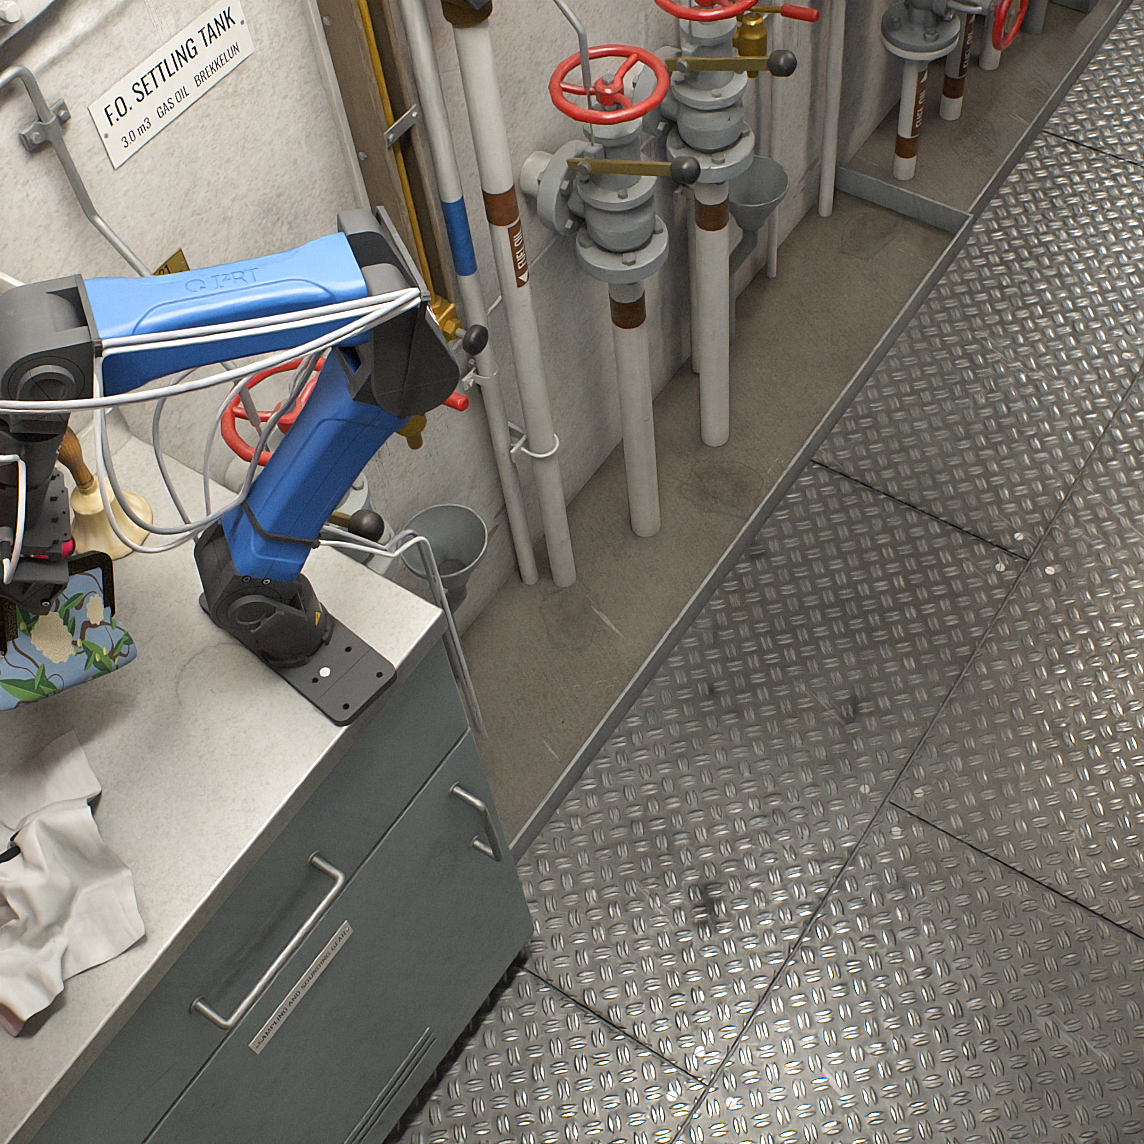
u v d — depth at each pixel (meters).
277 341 0.959
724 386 2.337
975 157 2.801
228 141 1.362
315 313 0.910
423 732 1.362
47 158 1.187
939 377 2.502
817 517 2.361
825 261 2.677
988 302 2.590
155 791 1.199
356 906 1.409
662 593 2.302
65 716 1.249
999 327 2.554
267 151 1.415
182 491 1.378
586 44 1.558
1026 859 2.003
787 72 1.675
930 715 2.143
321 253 0.956
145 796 1.198
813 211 2.755
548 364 2.131
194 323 0.920
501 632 2.289
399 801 1.385
